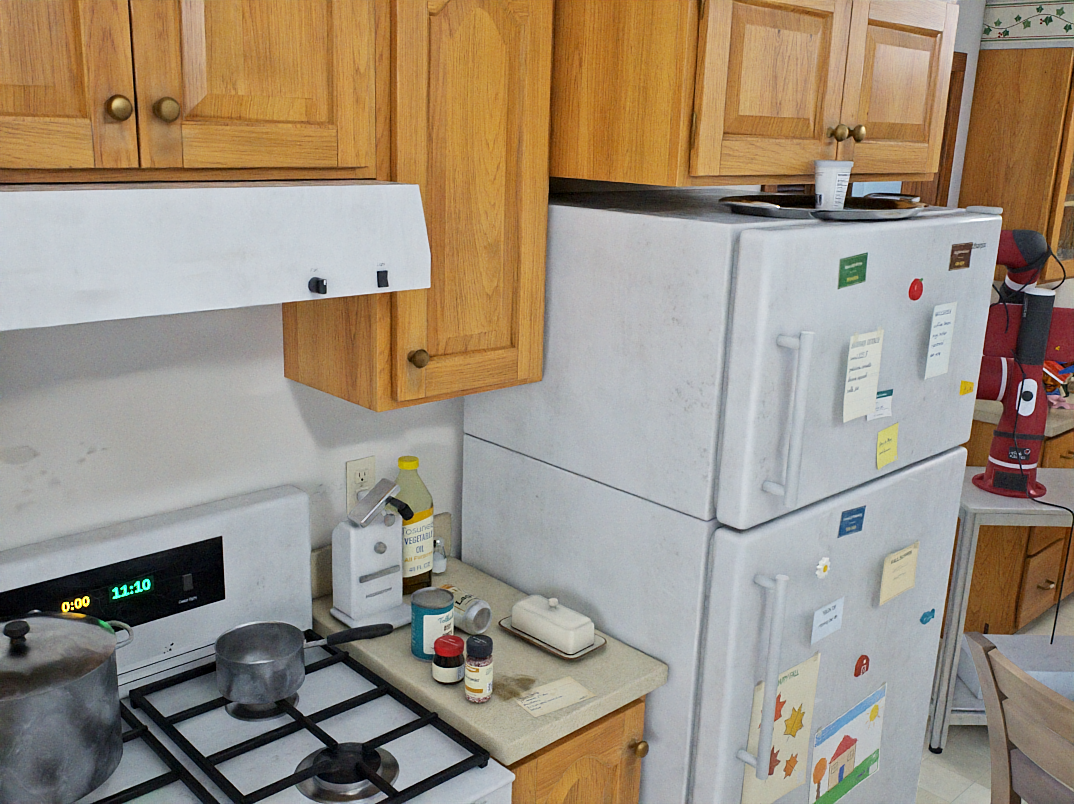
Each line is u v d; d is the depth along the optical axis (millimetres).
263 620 1910
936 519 2214
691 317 1711
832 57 1850
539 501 2064
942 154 3487
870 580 2060
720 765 1823
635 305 1797
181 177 1411
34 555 1610
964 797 3000
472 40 1670
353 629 1752
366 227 1473
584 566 1997
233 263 1334
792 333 1673
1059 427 3543
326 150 1530
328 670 1870
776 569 1799
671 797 1921
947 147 3474
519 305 1864
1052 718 1796
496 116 1737
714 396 1702
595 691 1770
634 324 1805
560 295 1929
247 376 1886
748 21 1674
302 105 1493
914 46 2040
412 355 1713
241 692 1680
